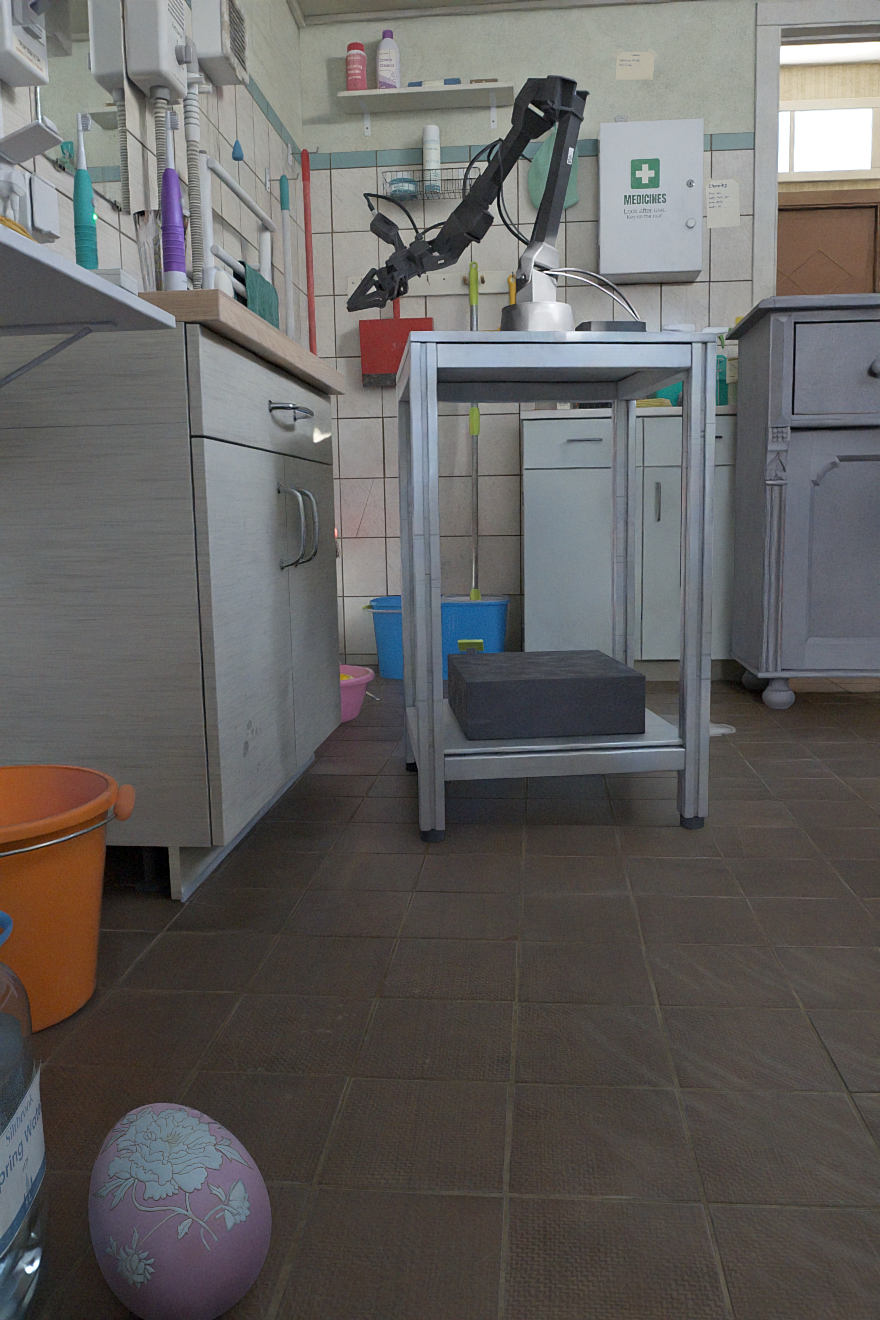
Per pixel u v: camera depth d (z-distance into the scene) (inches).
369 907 52.04
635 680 64.89
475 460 126.08
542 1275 26.50
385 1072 36.52
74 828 39.04
